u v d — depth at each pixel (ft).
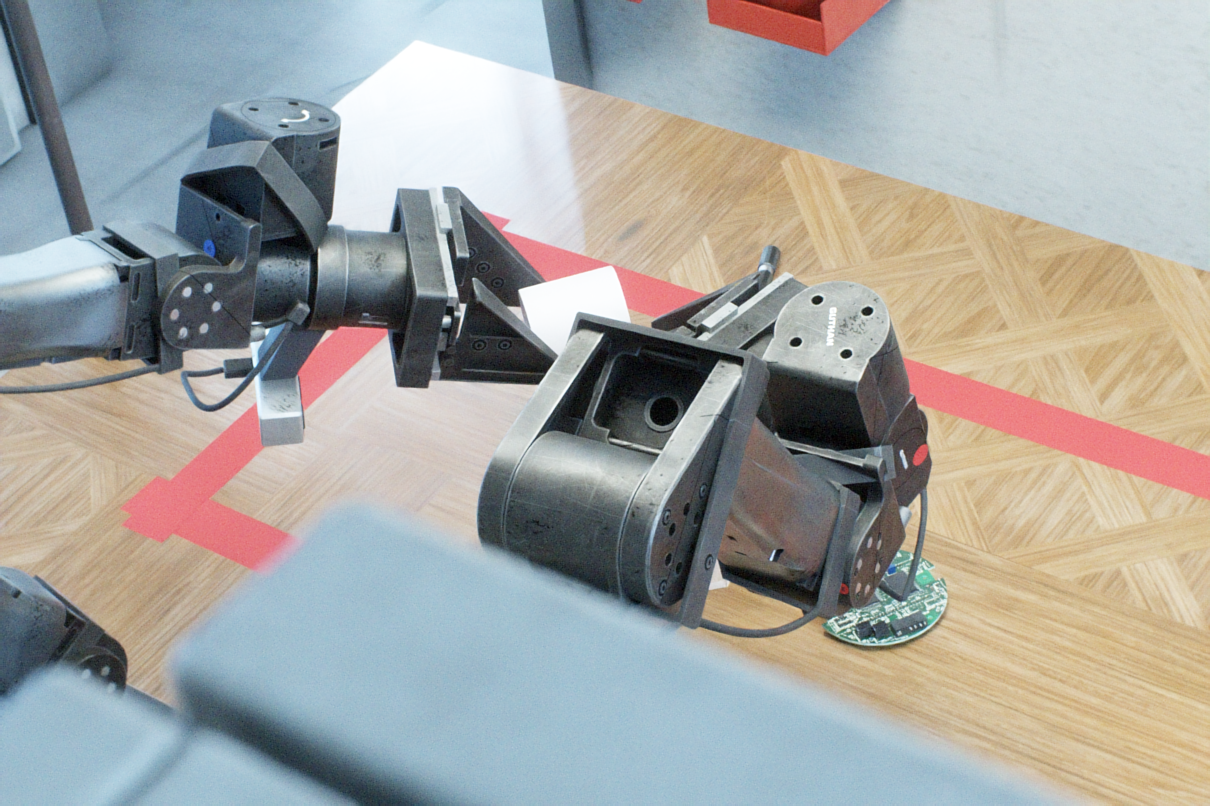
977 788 0.450
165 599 5.883
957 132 8.258
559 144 7.069
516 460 3.797
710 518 3.807
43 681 0.486
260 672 0.494
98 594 5.923
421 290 4.874
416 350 4.957
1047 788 5.141
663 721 0.472
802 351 4.452
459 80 7.377
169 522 6.082
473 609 0.500
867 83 8.373
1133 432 5.904
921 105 8.285
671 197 6.817
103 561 6.008
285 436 5.071
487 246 5.170
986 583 5.600
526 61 11.783
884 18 8.161
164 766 0.469
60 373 6.574
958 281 6.402
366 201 6.978
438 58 7.481
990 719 5.301
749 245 6.618
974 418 6.009
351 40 12.117
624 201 6.830
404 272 4.960
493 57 11.844
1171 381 6.022
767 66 8.605
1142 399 5.987
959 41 8.026
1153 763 5.154
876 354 4.417
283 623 0.504
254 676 0.494
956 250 6.498
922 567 5.627
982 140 8.213
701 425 3.775
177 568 5.958
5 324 4.481
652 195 6.835
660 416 4.006
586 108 7.186
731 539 4.255
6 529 6.137
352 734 0.479
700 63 8.791
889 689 5.401
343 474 6.137
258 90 11.888
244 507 6.091
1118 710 5.273
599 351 3.986
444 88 7.355
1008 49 7.923
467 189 6.961
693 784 0.460
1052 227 6.522
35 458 6.327
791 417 4.542
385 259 4.956
